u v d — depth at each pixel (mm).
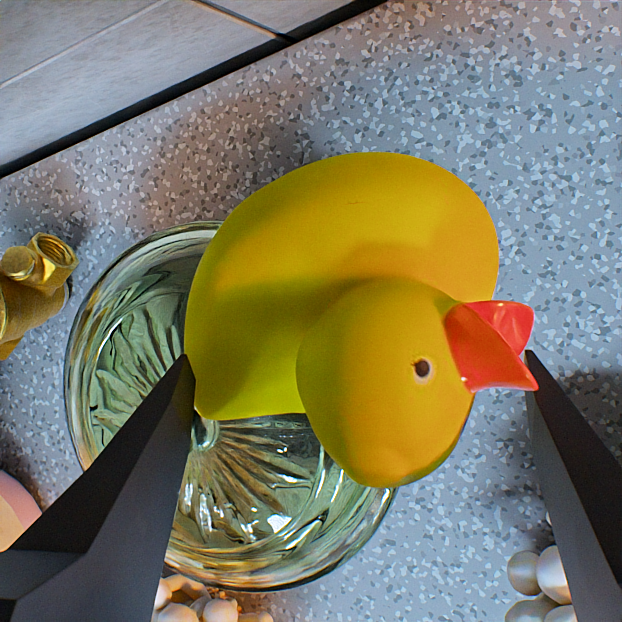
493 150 324
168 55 350
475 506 336
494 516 333
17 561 141
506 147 322
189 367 191
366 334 159
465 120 328
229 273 192
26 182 425
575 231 313
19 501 423
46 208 421
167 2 287
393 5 338
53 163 417
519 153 320
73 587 140
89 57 318
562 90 312
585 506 134
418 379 154
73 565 140
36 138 417
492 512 333
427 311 163
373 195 182
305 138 358
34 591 129
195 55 363
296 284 187
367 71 344
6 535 402
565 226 315
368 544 357
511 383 152
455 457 338
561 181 314
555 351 319
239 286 192
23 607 126
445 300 168
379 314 161
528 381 149
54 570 136
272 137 365
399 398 152
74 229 414
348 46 347
